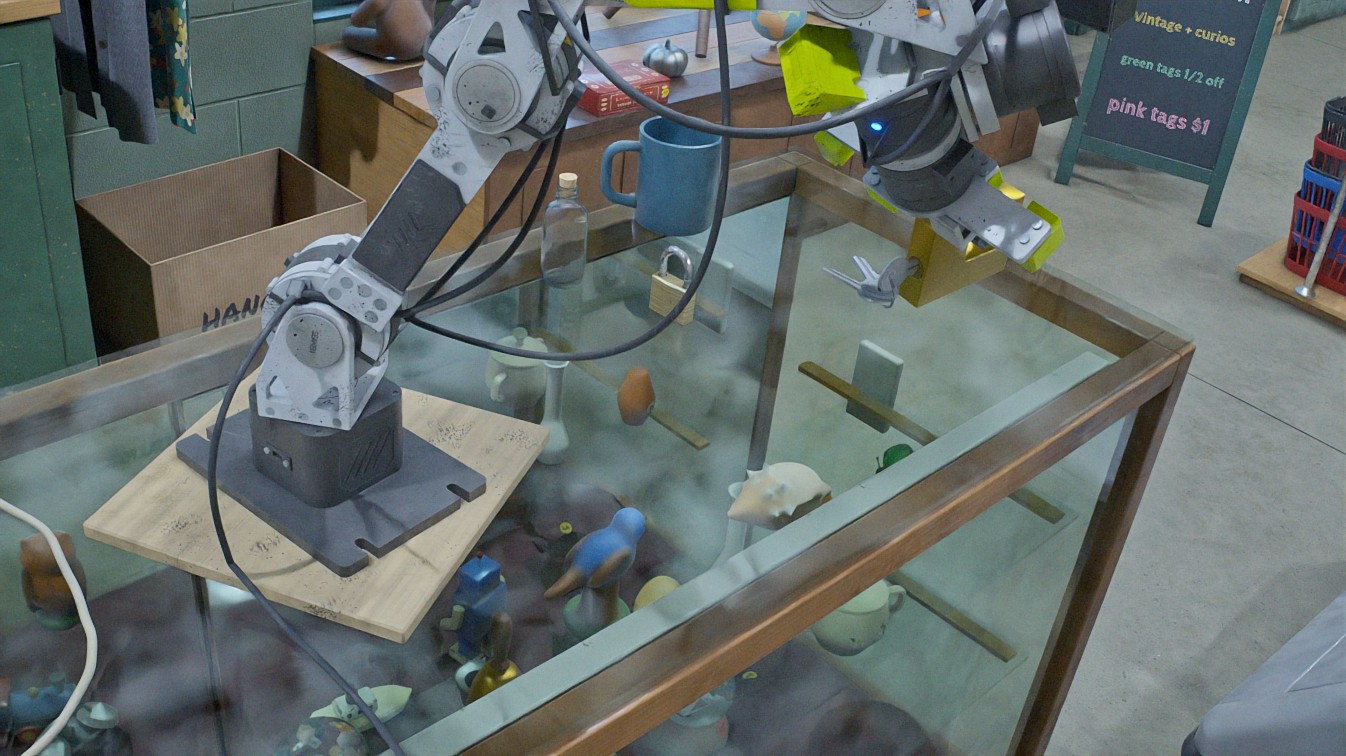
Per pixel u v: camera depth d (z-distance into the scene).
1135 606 2.320
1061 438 1.045
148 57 2.202
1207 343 3.212
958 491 1.019
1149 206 3.936
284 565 0.788
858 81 0.657
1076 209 3.850
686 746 1.239
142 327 2.558
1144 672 2.173
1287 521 2.589
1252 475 2.722
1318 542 2.537
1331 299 3.400
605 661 0.784
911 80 0.641
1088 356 1.164
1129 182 4.088
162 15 2.242
